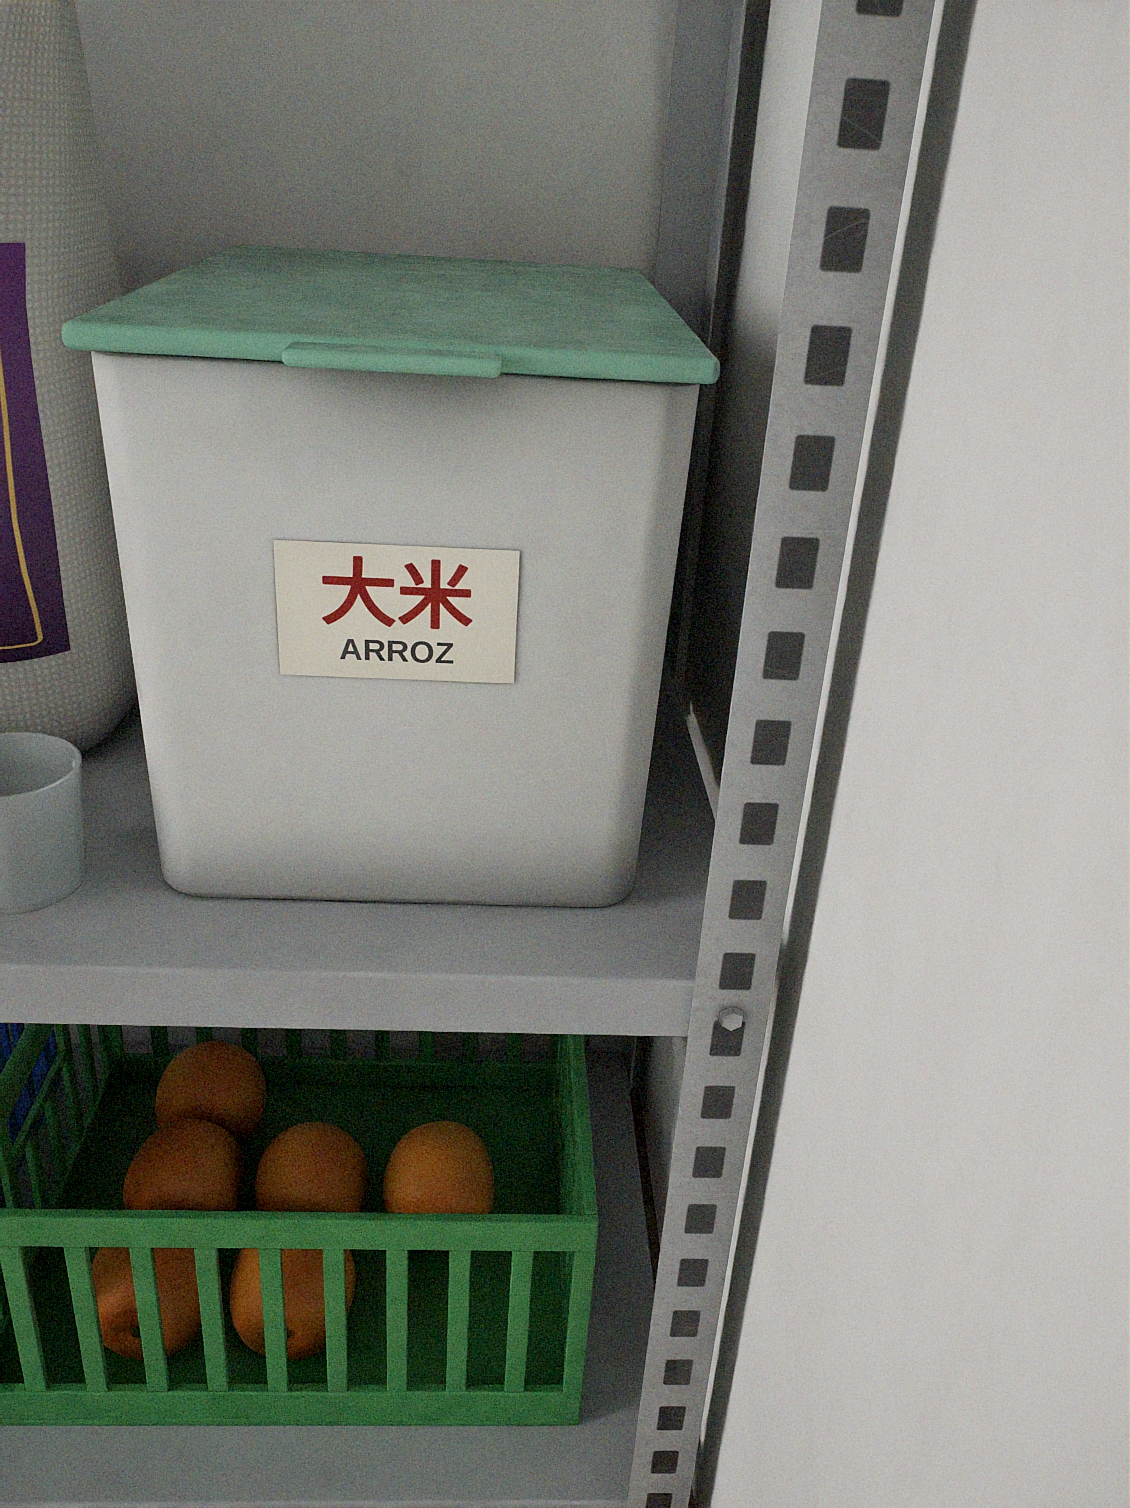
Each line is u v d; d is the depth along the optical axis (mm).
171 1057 994
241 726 550
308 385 483
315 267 669
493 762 564
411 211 790
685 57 745
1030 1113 330
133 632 535
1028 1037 333
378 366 458
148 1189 823
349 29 745
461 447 497
